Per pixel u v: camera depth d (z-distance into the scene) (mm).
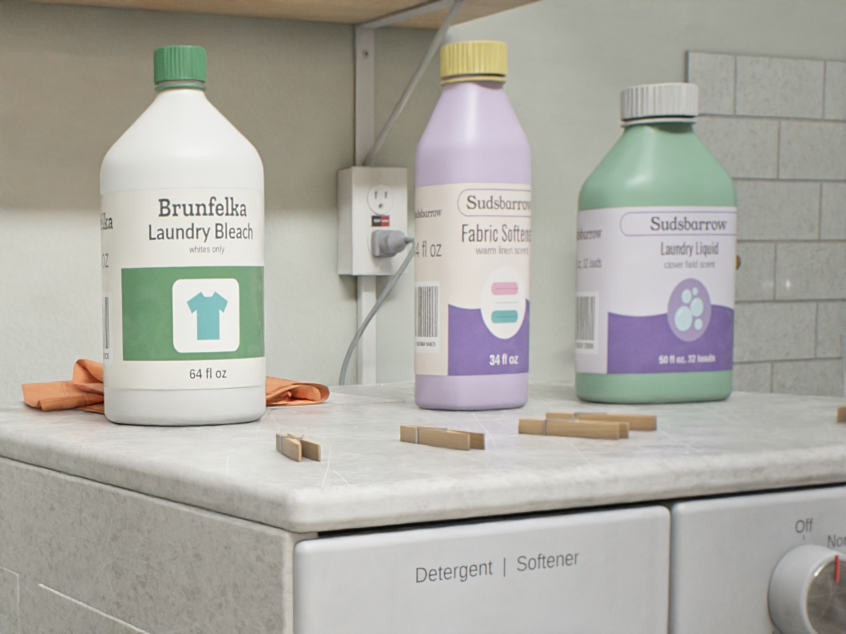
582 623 779
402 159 1643
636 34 1761
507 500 751
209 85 1537
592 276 1188
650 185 1156
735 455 818
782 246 1881
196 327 1046
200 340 1047
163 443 940
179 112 1058
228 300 1051
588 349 1198
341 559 713
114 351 1077
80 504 937
